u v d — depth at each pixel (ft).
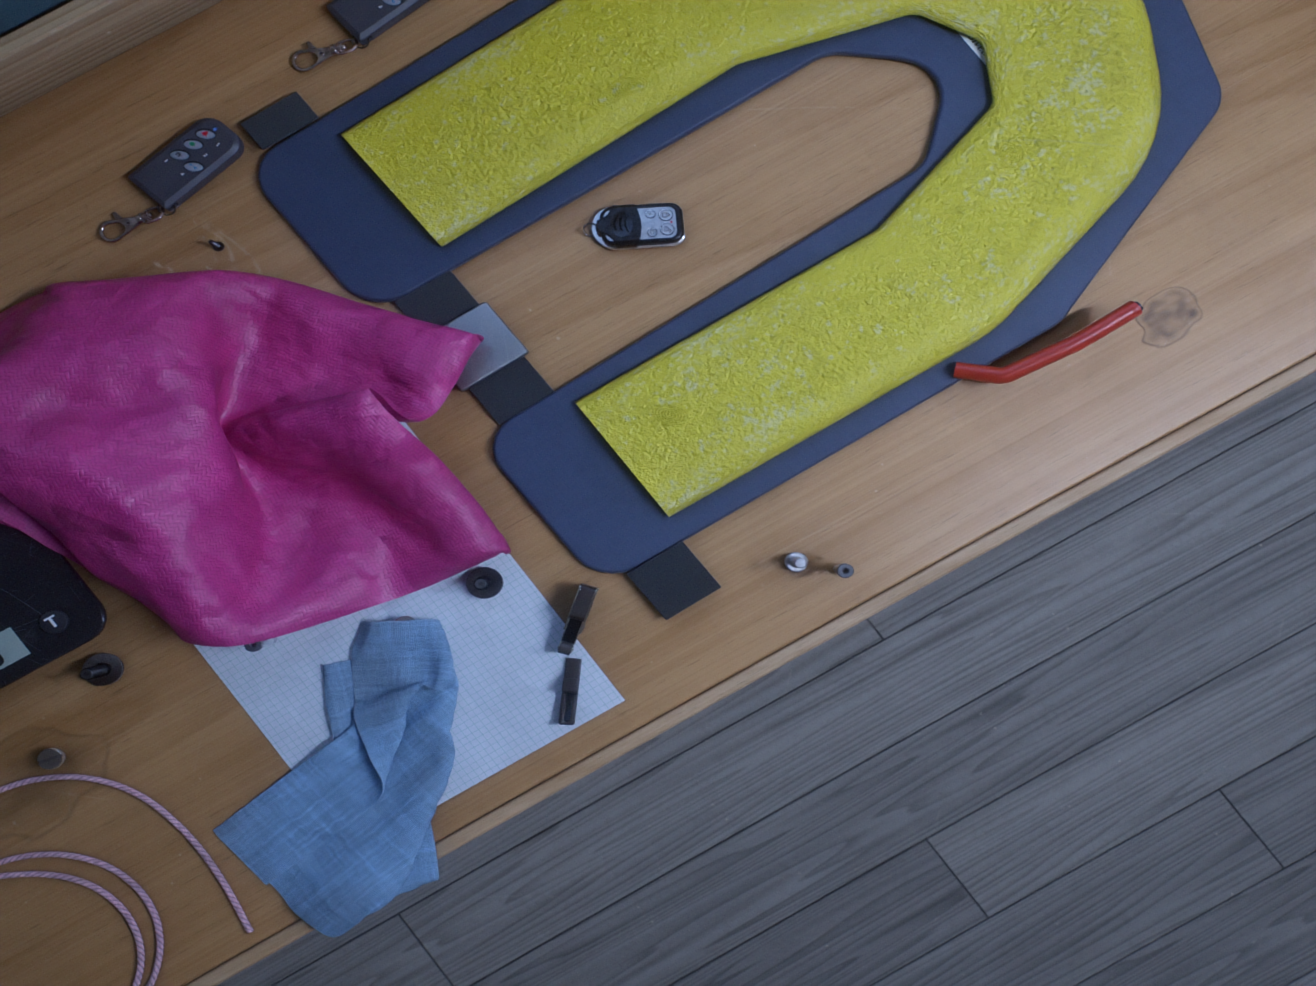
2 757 2.833
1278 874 5.759
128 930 2.819
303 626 2.747
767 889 5.747
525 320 2.876
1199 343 2.880
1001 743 5.777
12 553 2.792
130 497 2.574
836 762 5.770
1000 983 5.734
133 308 2.686
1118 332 2.880
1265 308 2.883
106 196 2.883
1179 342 2.880
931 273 2.818
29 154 2.886
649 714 2.841
